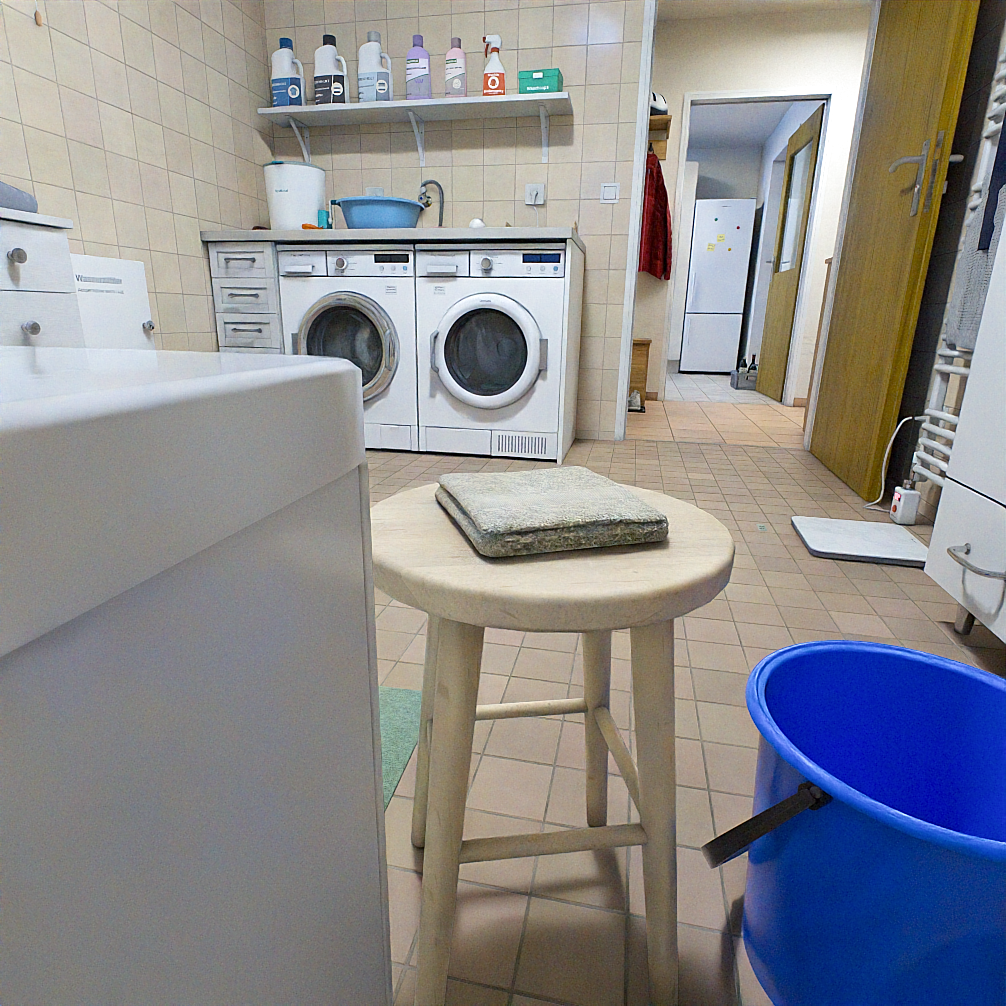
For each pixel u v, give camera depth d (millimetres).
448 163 2884
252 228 2897
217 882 177
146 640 143
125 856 141
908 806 633
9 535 105
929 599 1361
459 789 457
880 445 2020
